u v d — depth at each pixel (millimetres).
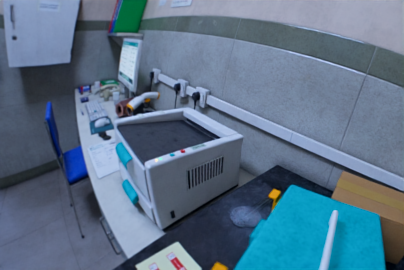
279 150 769
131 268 185
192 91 807
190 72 809
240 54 711
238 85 747
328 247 239
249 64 711
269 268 214
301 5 608
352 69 623
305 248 267
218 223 409
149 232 357
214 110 815
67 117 535
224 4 677
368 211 413
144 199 369
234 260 341
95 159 383
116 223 295
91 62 672
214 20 703
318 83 663
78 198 545
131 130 399
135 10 758
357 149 686
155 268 223
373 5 554
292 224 304
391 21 556
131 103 637
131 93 845
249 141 799
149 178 323
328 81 652
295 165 766
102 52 766
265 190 603
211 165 531
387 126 641
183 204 451
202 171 499
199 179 495
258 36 672
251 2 647
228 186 654
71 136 625
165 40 821
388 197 543
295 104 703
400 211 493
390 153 660
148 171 317
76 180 406
